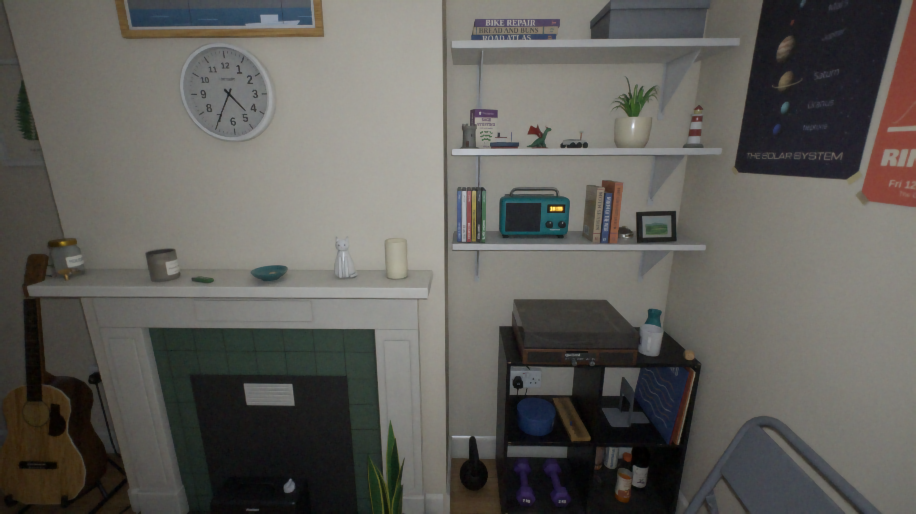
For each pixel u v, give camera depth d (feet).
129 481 5.304
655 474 5.730
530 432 5.162
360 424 4.921
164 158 4.199
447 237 5.349
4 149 5.282
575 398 5.828
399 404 4.691
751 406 3.990
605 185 4.817
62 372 6.178
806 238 3.358
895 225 2.668
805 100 3.363
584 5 4.726
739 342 4.165
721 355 4.453
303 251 4.428
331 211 4.305
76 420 5.250
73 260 4.201
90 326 4.726
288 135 4.110
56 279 4.141
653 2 4.039
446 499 5.264
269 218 4.340
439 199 4.246
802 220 3.398
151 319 4.501
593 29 4.621
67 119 4.118
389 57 3.899
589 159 5.180
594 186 4.734
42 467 5.145
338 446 4.988
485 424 6.250
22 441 5.159
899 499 2.639
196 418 4.952
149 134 4.139
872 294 2.816
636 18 4.091
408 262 4.434
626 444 5.025
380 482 4.417
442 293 4.520
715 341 4.559
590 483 5.190
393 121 4.052
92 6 3.841
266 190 4.262
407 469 4.928
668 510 5.367
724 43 4.059
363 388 4.789
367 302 4.389
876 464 2.786
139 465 5.028
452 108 5.056
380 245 4.391
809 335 3.326
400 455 4.877
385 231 4.349
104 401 6.297
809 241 3.329
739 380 4.163
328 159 4.164
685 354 4.788
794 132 3.473
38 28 3.902
